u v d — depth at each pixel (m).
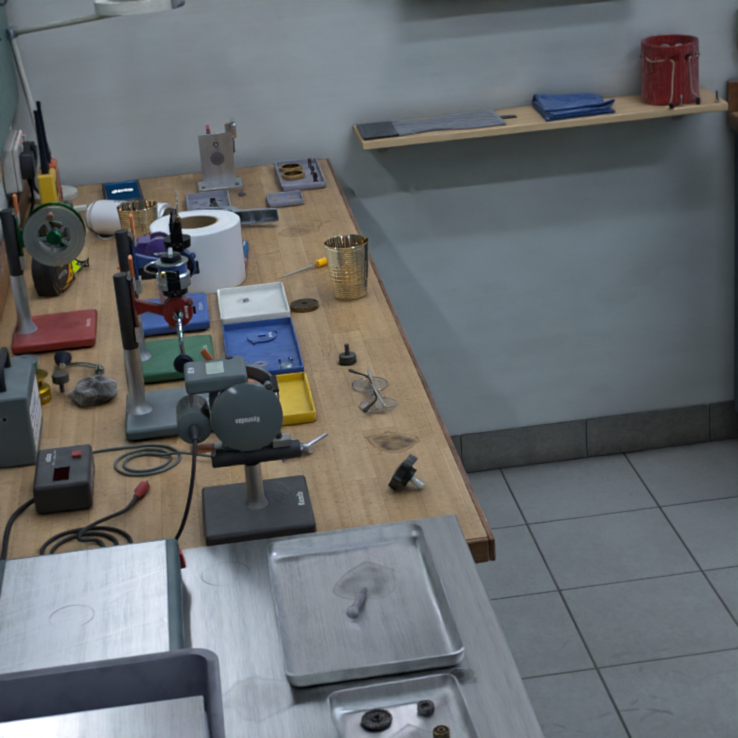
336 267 2.679
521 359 3.823
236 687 1.543
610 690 3.018
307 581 1.715
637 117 3.475
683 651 3.119
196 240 2.745
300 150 3.576
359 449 2.158
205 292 2.779
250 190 3.368
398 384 2.352
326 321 2.616
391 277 3.708
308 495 2.004
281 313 2.627
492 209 3.681
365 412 2.245
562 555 3.501
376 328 2.569
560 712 2.966
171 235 2.381
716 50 3.616
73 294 2.839
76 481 2.040
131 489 2.099
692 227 3.759
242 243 2.984
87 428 2.293
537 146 3.642
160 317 2.638
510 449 3.897
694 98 3.515
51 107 3.472
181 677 1.483
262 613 1.666
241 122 3.536
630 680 3.043
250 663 1.580
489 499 3.770
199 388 1.896
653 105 3.518
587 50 3.578
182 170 3.557
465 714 1.449
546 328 3.803
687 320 3.842
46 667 1.516
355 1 3.475
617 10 3.555
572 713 2.960
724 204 3.749
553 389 3.861
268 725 1.481
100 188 3.474
